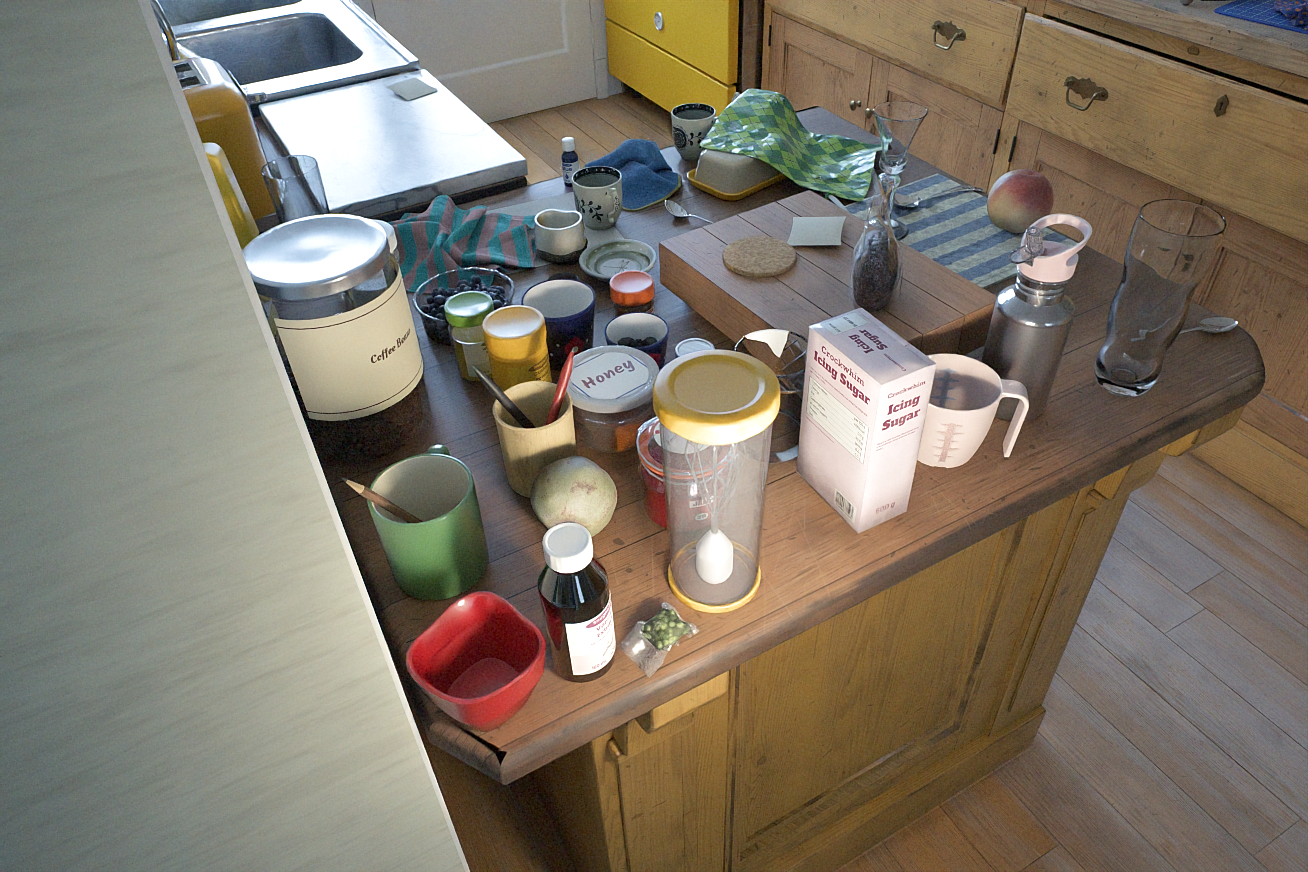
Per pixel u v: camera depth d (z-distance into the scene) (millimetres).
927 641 1222
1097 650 1746
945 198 1284
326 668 584
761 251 1041
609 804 988
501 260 1169
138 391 424
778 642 764
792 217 1111
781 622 758
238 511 487
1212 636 1761
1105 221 2150
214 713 559
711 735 1041
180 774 573
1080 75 2002
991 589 1215
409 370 877
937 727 1413
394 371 857
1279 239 1808
